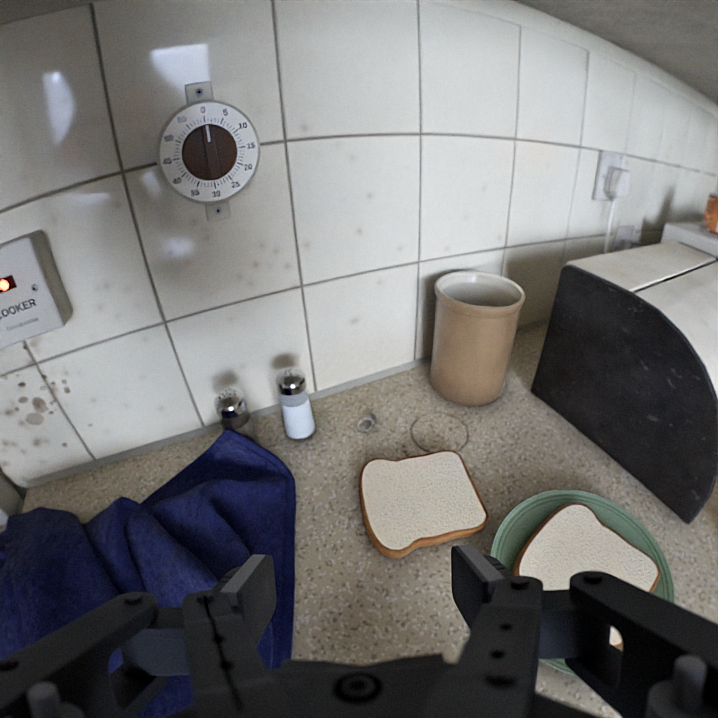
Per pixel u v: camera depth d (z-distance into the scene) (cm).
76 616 21.0
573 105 40.3
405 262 43.6
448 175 39.4
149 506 34.1
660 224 65.5
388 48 28.9
